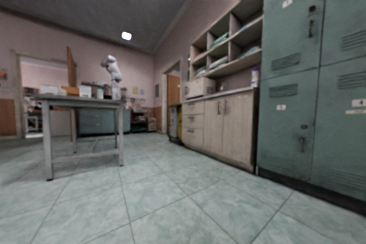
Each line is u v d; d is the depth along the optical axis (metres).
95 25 2.893
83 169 1.217
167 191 0.864
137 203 0.740
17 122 2.797
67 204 0.727
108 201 0.756
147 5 2.367
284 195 0.829
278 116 0.939
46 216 0.640
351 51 0.654
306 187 0.848
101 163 1.379
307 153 0.807
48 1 2.301
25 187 0.899
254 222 0.612
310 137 0.794
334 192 0.744
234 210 0.690
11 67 2.714
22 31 2.773
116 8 2.437
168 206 0.717
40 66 4.689
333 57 0.706
